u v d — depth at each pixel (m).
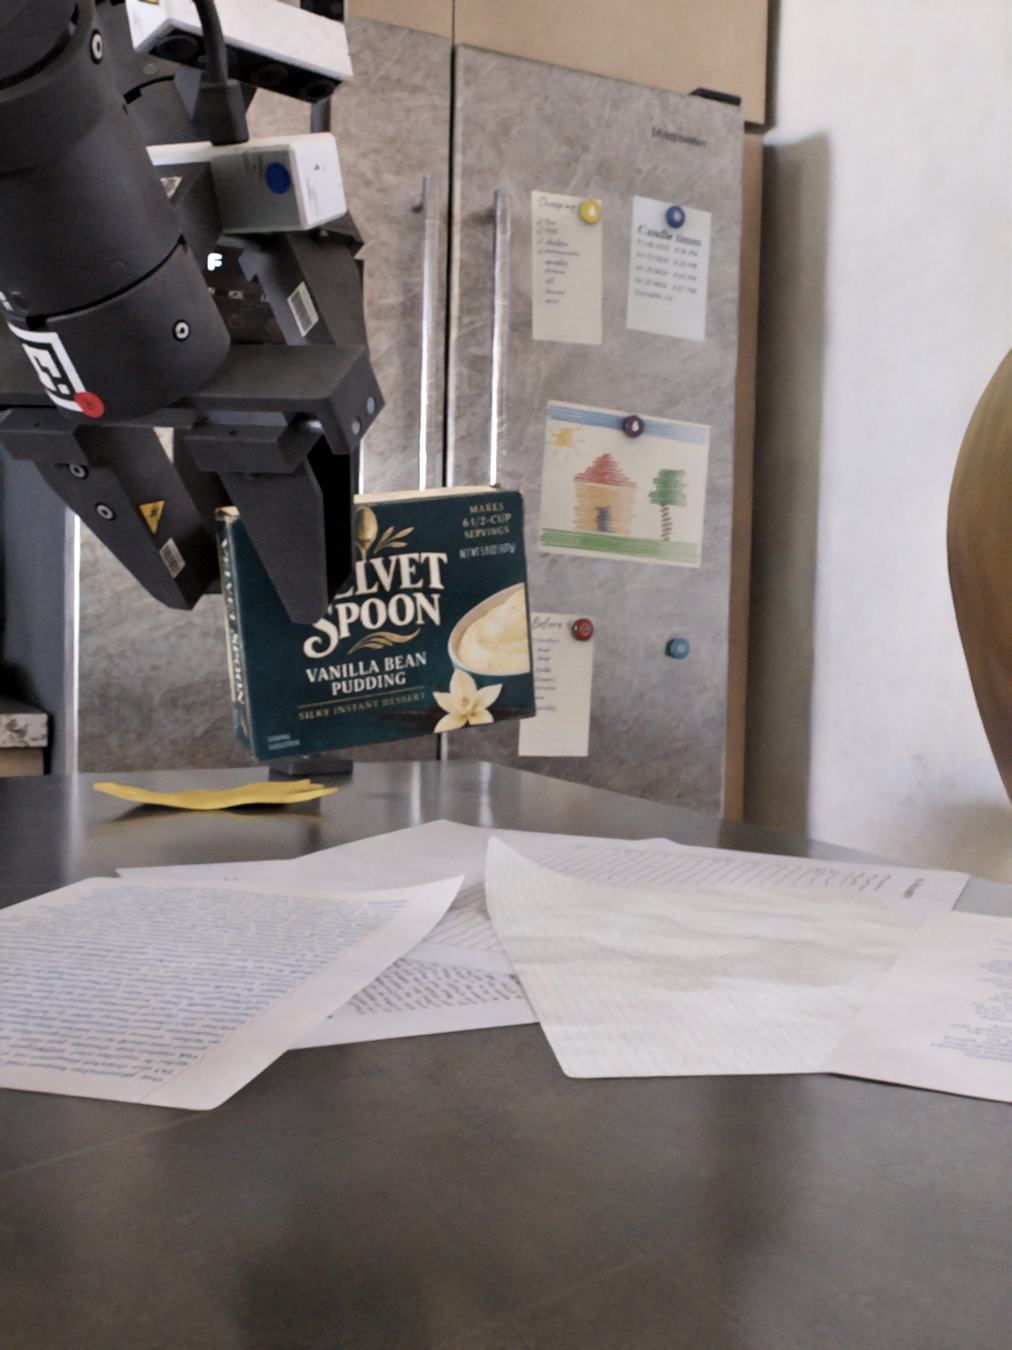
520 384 1.790
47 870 0.758
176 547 0.482
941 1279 0.312
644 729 1.906
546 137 1.788
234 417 0.408
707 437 1.927
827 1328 0.290
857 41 1.998
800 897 0.723
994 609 0.172
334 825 0.935
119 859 0.795
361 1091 0.425
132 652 1.582
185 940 0.601
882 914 0.687
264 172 0.416
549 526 1.820
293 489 0.422
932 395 1.866
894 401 1.931
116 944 0.592
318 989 0.529
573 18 1.981
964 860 1.816
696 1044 0.477
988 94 1.776
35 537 1.823
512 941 0.613
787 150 2.141
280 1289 0.301
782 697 2.155
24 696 1.919
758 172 2.143
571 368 1.823
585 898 0.708
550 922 0.652
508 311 1.713
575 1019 0.501
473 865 0.795
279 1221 0.334
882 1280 0.311
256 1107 0.409
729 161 1.920
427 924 0.636
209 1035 0.474
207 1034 0.475
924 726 1.880
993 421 0.174
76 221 0.365
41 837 0.862
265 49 0.534
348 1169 0.366
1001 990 0.553
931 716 1.869
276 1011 0.501
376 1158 0.374
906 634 1.911
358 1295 0.299
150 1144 0.380
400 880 0.746
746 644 2.181
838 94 2.035
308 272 0.575
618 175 1.840
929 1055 0.469
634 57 2.031
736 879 0.771
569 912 0.674
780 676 2.159
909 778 1.906
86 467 0.453
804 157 2.105
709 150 1.904
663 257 1.879
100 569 1.561
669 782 1.930
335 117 1.658
